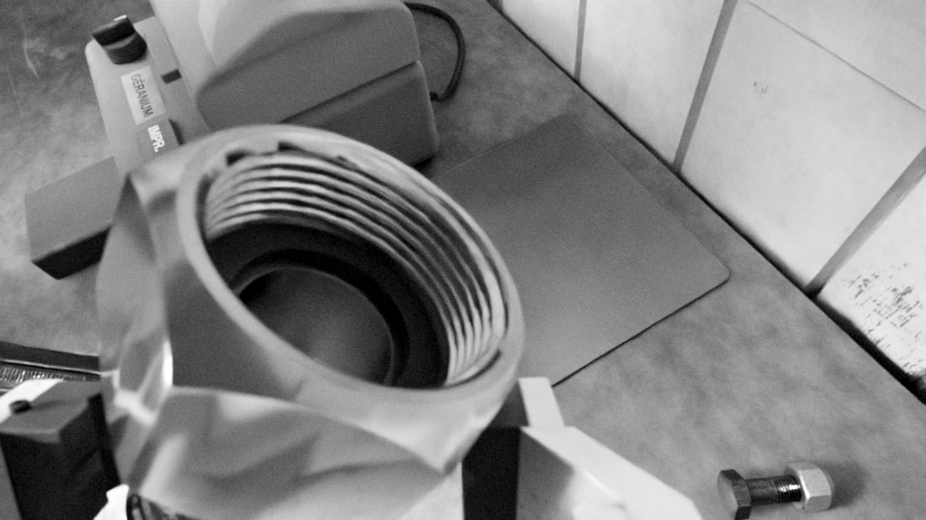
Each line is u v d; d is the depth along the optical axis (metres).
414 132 0.426
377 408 0.054
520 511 0.081
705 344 0.355
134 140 0.372
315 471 0.058
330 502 0.062
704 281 0.375
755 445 0.319
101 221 0.424
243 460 0.056
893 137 0.284
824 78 0.302
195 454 0.055
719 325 0.360
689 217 0.407
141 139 0.364
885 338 0.350
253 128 0.073
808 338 0.350
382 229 0.092
